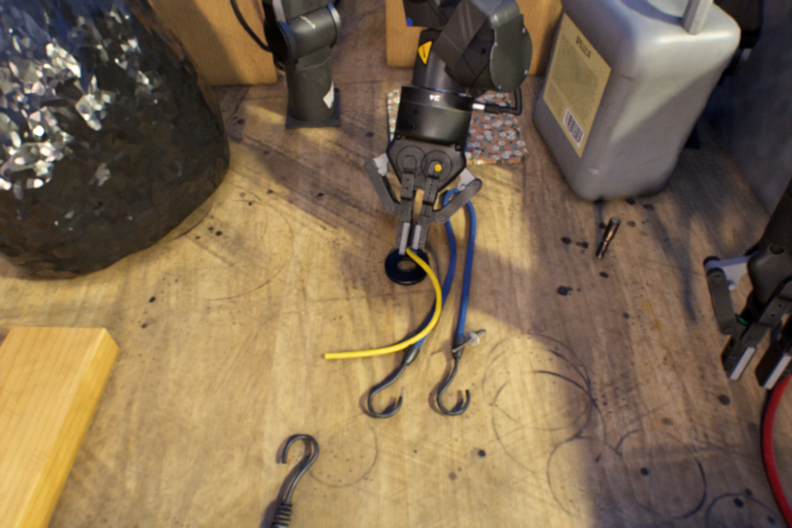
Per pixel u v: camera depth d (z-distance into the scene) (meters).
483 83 0.467
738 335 0.414
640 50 0.508
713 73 0.535
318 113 0.751
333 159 0.714
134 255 0.604
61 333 0.492
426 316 0.550
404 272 0.579
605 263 0.596
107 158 0.501
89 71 0.470
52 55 0.448
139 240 0.568
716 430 0.471
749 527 0.420
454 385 0.499
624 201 0.661
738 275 0.392
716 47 0.513
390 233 0.626
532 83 0.834
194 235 0.624
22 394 0.453
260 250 0.609
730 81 0.718
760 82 0.659
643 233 0.625
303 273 0.587
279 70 0.851
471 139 0.735
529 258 0.601
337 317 0.549
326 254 0.605
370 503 0.432
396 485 0.441
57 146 0.471
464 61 0.466
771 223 0.372
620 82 0.539
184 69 0.564
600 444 0.463
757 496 0.435
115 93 0.492
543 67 0.838
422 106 0.501
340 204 0.658
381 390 0.488
